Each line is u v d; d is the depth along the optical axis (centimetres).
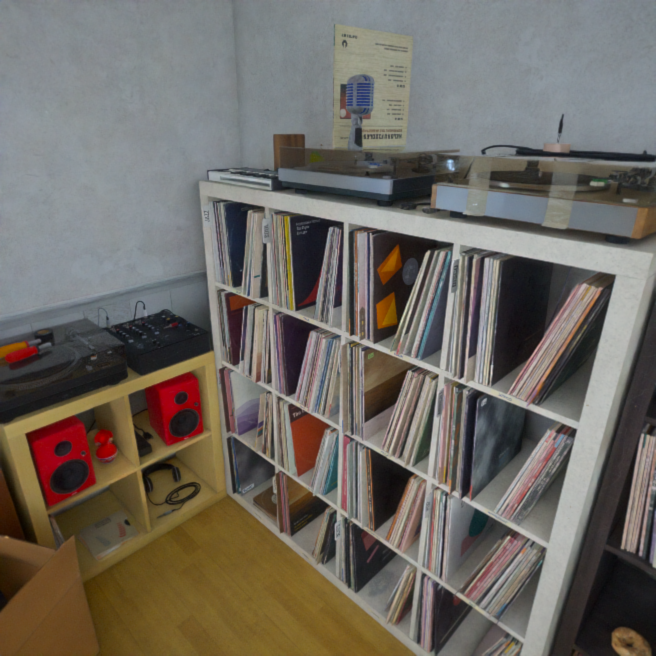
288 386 179.9
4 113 167.5
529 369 110.8
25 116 172.1
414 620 164.5
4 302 183.6
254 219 161.4
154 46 196.6
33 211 182.1
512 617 138.8
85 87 183.0
